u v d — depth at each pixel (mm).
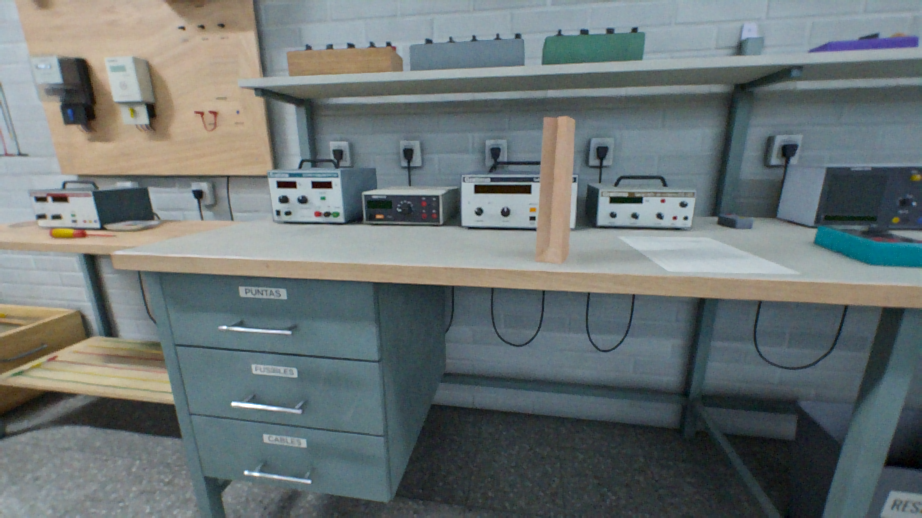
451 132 1359
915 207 956
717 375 1420
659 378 1460
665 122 1239
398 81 1071
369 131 1406
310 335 814
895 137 1148
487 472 1299
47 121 1577
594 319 1444
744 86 1132
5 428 1531
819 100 1156
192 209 1614
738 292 615
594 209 1062
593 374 1501
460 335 1554
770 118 1189
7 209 1778
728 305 1350
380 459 867
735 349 1385
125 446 1429
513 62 1038
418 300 1079
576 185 953
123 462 1354
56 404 1679
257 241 903
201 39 1384
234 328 790
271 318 819
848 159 1182
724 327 1372
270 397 875
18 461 1362
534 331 1496
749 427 1450
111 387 1379
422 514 1148
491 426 1521
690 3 1149
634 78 1052
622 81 1093
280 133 1465
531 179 967
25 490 1242
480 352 1559
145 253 796
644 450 1392
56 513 1161
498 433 1482
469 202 1007
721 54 1168
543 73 992
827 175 969
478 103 1319
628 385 1488
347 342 803
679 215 986
